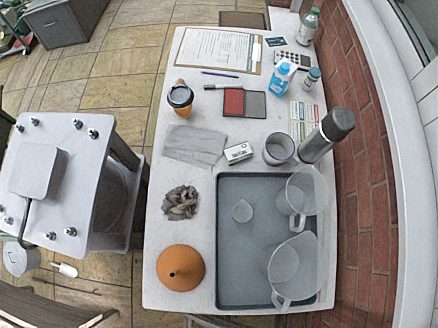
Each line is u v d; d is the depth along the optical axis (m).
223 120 0.787
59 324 0.707
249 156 0.733
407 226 0.377
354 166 0.675
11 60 1.762
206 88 0.806
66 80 1.672
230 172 0.709
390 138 0.441
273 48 0.879
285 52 0.844
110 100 1.621
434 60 0.357
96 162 0.629
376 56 0.480
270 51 0.873
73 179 0.614
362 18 0.520
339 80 0.755
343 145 0.744
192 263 0.636
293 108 0.807
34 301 0.854
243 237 0.694
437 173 0.389
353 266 0.625
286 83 0.736
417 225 0.377
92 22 1.741
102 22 1.853
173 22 1.840
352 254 0.638
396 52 0.493
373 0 0.536
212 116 0.790
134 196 0.965
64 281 1.294
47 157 0.567
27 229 0.569
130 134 1.558
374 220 0.548
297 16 1.922
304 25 0.785
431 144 0.408
